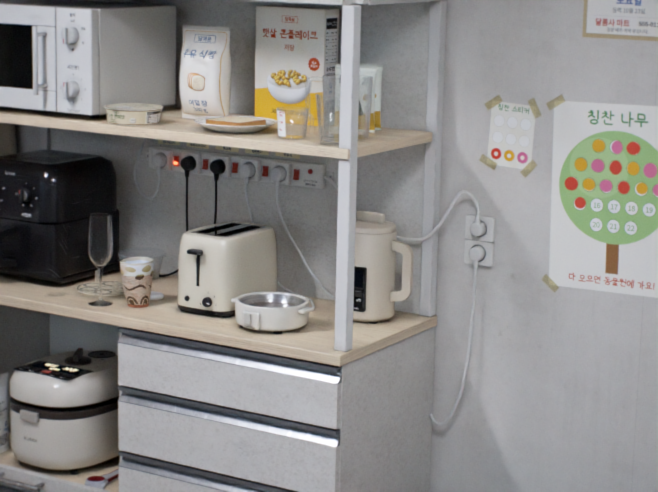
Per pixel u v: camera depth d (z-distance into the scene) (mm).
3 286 3989
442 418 3850
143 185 4168
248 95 3953
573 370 3651
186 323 3659
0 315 4238
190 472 3696
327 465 3475
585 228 3580
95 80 3714
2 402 4132
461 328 3785
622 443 3616
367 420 3561
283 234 3963
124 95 3812
